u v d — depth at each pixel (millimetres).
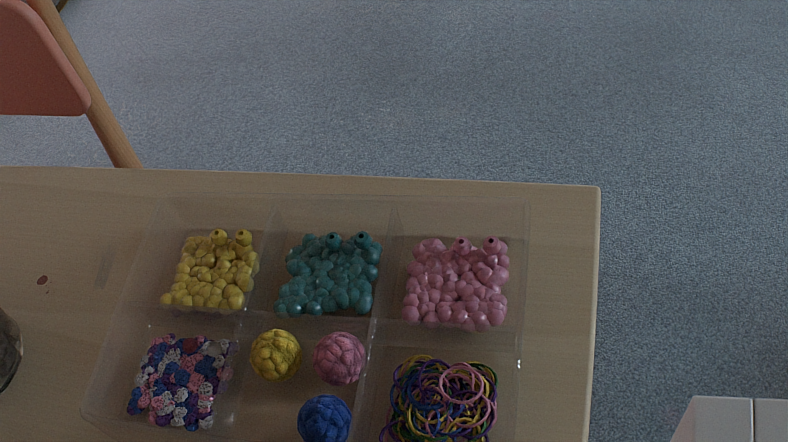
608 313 1067
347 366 296
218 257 354
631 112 1288
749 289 1041
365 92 1439
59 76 639
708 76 1308
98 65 1680
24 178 438
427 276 327
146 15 1766
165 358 327
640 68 1349
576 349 306
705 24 1393
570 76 1367
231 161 1394
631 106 1297
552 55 1410
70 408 332
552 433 287
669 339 1022
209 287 344
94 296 370
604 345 1038
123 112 1551
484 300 314
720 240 1101
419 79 1434
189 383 316
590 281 324
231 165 1388
